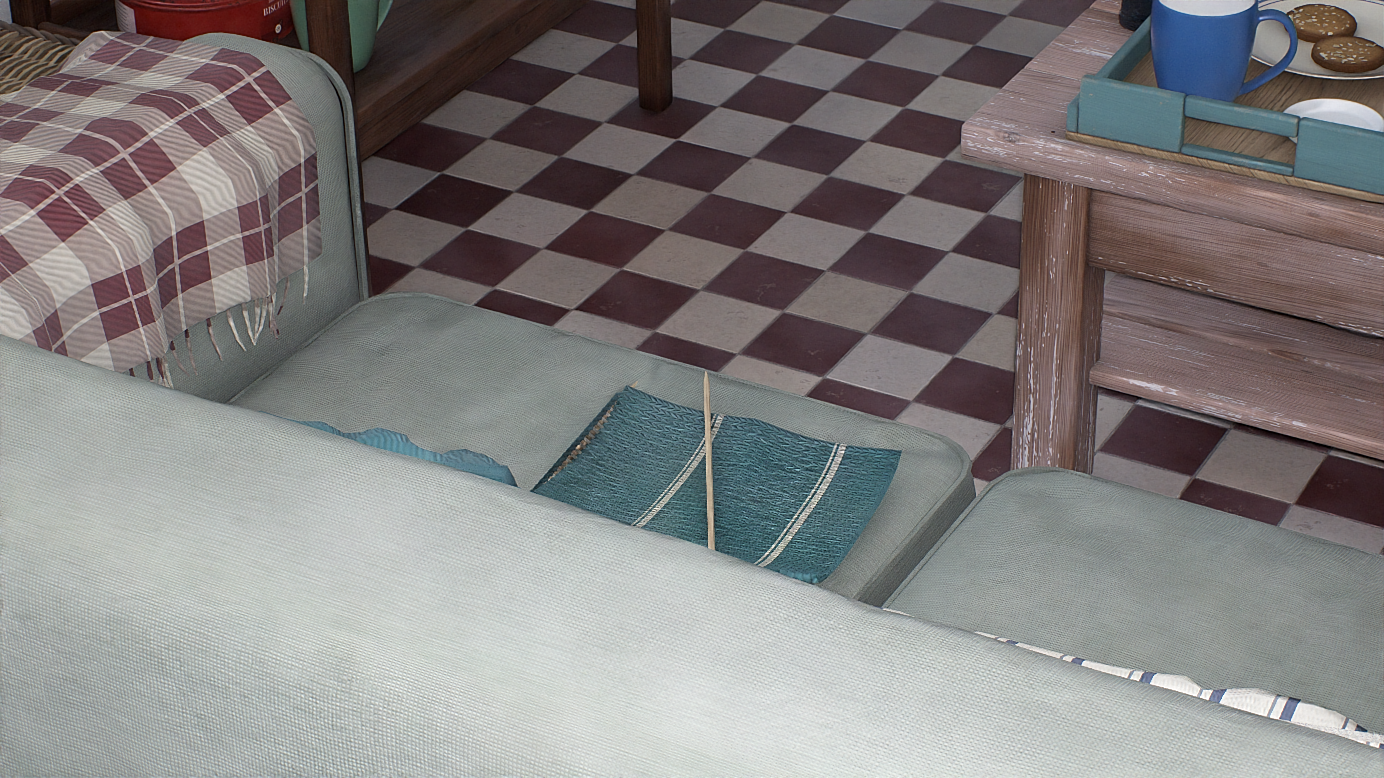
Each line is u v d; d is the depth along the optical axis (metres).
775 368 3.051
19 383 1.452
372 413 2.198
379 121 3.034
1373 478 2.857
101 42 2.248
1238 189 2.517
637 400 2.176
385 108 3.027
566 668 1.256
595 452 2.130
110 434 1.415
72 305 2.039
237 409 1.436
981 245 3.268
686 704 1.233
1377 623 1.947
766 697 1.228
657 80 3.537
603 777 1.240
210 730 1.351
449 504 1.348
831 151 3.468
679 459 2.118
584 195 3.385
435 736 1.279
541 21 3.272
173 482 1.373
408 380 2.232
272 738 1.330
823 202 3.360
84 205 2.050
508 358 2.258
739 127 3.526
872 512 2.054
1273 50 2.713
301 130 2.216
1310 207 2.490
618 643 1.260
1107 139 2.578
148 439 1.409
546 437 2.178
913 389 3.011
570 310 3.162
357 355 2.267
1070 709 1.214
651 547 1.320
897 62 3.671
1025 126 2.620
